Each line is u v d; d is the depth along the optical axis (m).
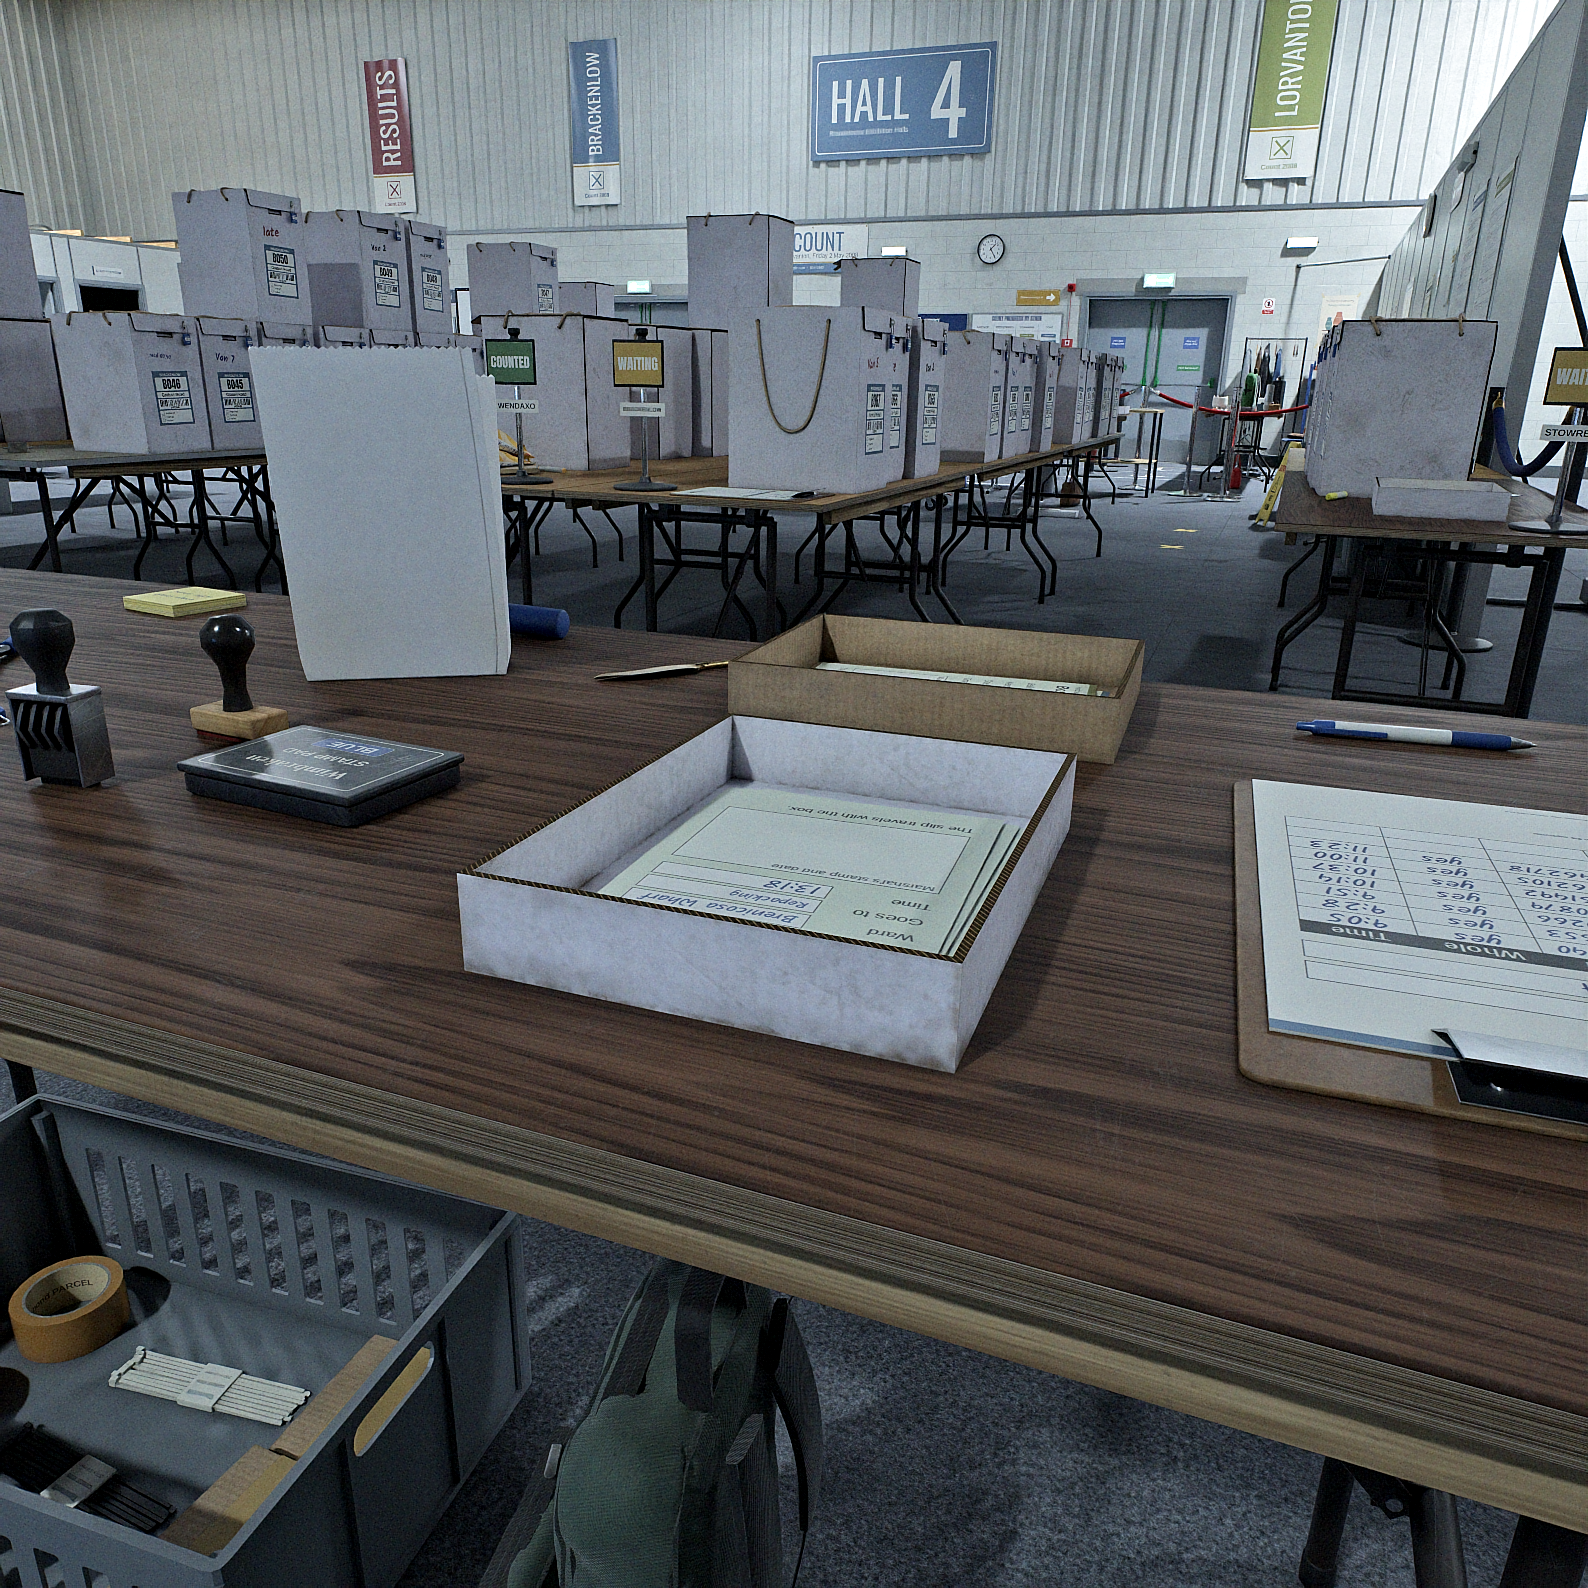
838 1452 1.160
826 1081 0.389
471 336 5.311
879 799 0.641
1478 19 13.952
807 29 16.671
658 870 0.534
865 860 0.549
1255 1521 1.097
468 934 0.451
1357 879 0.545
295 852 0.567
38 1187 1.329
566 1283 1.370
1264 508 9.239
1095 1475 1.140
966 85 16.122
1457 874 0.553
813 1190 0.336
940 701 0.746
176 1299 1.317
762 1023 0.416
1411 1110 0.377
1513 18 13.834
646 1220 0.389
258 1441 1.144
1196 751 0.750
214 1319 1.290
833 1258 0.334
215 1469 1.114
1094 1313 0.308
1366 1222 0.327
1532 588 2.427
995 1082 0.390
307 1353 1.248
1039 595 5.705
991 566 6.858
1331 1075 0.392
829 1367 1.260
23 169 20.862
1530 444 15.000
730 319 2.890
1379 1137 0.365
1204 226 15.603
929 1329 0.360
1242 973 0.459
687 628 4.996
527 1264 1.399
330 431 0.796
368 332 4.675
